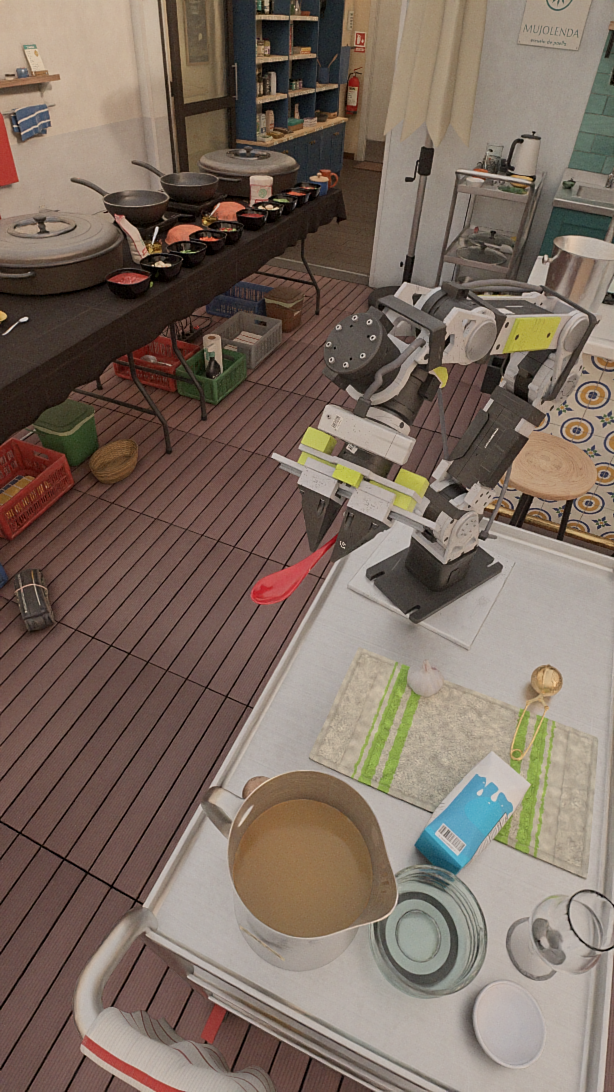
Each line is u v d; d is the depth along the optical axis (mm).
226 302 3646
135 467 2552
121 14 3584
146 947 1284
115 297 2069
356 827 564
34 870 1384
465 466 784
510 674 818
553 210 2994
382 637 854
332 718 752
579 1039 522
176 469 2555
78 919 1316
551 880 625
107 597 2016
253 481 2521
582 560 990
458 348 541
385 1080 756
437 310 557
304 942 449
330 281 4288
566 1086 497
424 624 866
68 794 1523
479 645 852
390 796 686
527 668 827
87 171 3799
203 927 578
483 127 3323
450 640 856
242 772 698
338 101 6816
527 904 607
